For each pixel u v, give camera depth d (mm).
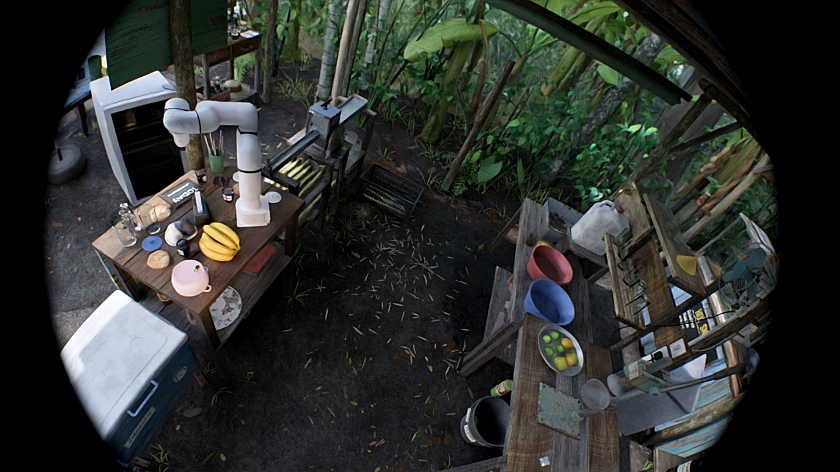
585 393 1182
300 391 1856
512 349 2209
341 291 2385
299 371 1929
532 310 1816
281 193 1617
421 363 2219
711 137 1744
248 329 1988
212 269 1238
